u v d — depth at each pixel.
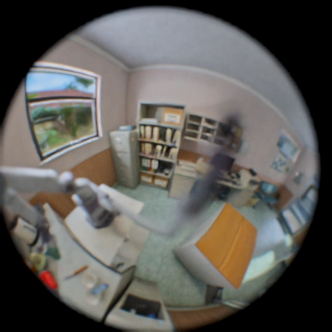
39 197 0.308
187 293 0.317
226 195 1.550
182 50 0.412
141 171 1.985
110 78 0.762
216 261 0.312
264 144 0.958
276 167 0.967
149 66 0.869
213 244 0.438
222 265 0.270
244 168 1.434
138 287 0.298
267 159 1.055
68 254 0.173
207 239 0.485
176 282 0.478
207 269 0.341
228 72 0.516
